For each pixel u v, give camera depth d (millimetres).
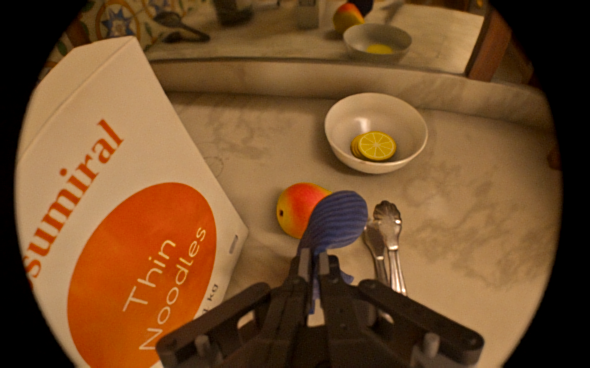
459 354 71
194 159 180
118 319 131
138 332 149
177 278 185
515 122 370
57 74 105
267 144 401
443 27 300
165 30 404
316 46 376
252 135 416
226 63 429
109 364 125
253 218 330
